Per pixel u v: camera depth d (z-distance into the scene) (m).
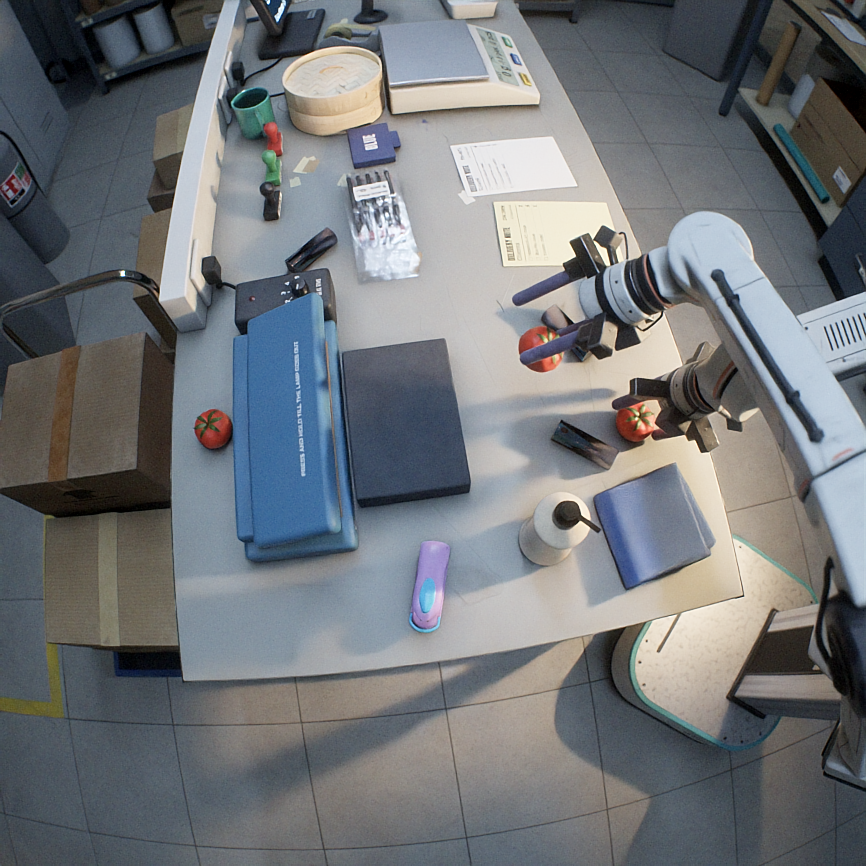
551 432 0.838
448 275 0.938
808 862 1.200
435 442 0.787
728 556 0.765
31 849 1.233
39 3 2.106
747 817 1.296
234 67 1.093
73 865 1.231
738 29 2.109
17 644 1.510
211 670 0.721
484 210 0.989
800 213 2.114
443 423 0.796
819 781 1.311
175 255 0.848
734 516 1.648
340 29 1.148
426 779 1.401
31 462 0.929
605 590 0.756
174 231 0.868
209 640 0.736
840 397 0.363
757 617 1.288
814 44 2.795
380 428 0.795
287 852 1.311
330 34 1.163
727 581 0.752
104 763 1.385
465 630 0.741
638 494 0.782
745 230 2.060
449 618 0.748
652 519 0.769
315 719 1.465
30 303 0.965
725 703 1.213
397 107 1.062
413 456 0.780
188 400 0.866
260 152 1.064
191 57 2.597
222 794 1.373
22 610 1.554
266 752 1.426
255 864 1.291
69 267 2.052
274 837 1.328
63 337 1.809
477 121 1.083
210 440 0.802
